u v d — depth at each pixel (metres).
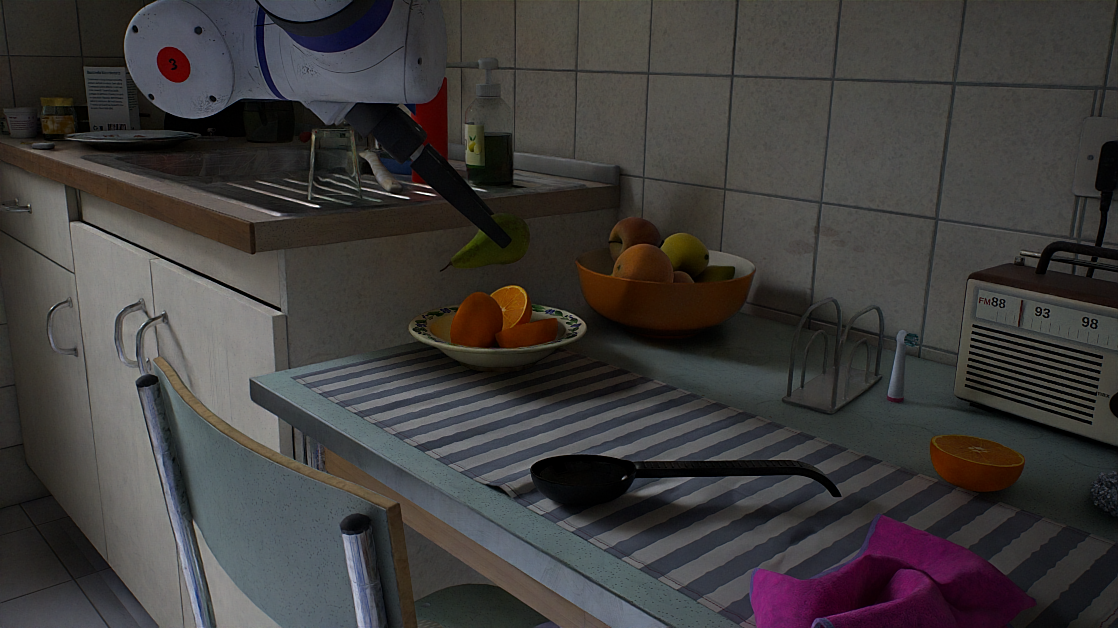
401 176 1.501
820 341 1.159
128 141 1.717
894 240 1.111
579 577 0.623
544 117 1.536
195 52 0.761
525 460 0.794
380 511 0.575
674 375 1.021
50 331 1.706
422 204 1.193
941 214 1.063
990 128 1.008
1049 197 0.974
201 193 1.242
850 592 0.552
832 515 0.708
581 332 1.019
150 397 0.817
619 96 1.404
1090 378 0.834
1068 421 0.857
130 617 1.832
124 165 1.512
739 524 0.692
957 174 1.042
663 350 1.109
